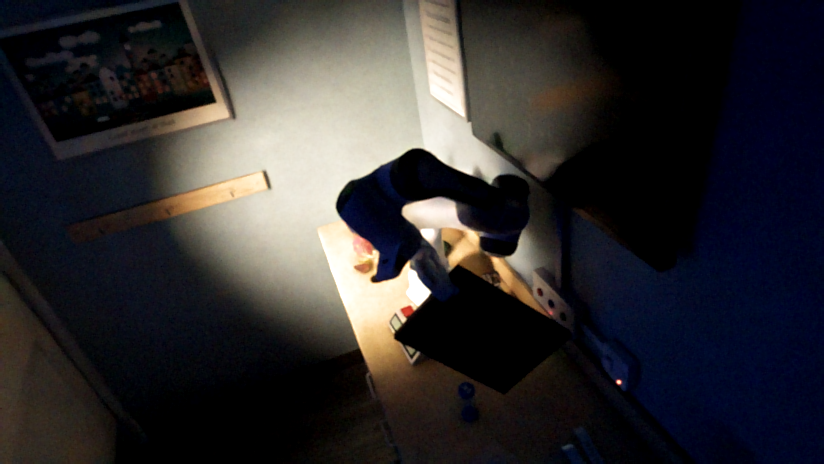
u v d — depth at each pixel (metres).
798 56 0.583
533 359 1.190
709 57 0.645
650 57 0.704
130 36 1.623
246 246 2.141
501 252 1.254
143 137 1.783
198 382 2.410
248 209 2.062
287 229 2.165
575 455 1.121
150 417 2.418
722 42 0.670
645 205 0.811
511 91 1.123
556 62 0.924
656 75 0.704
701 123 0.743
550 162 1.056
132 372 2.262
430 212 1.435
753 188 0.693
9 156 1.690
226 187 1.965
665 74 0.688
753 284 0.743
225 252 2.122
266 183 2.032
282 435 2.381
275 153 1.984
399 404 1.330
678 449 1.042
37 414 1.732
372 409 2.426
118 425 2.350
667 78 0.687
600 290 1.160
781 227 0.671
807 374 0.703
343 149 2.069
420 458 1.191
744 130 0.679
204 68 1.739
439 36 1.578
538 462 1.138
